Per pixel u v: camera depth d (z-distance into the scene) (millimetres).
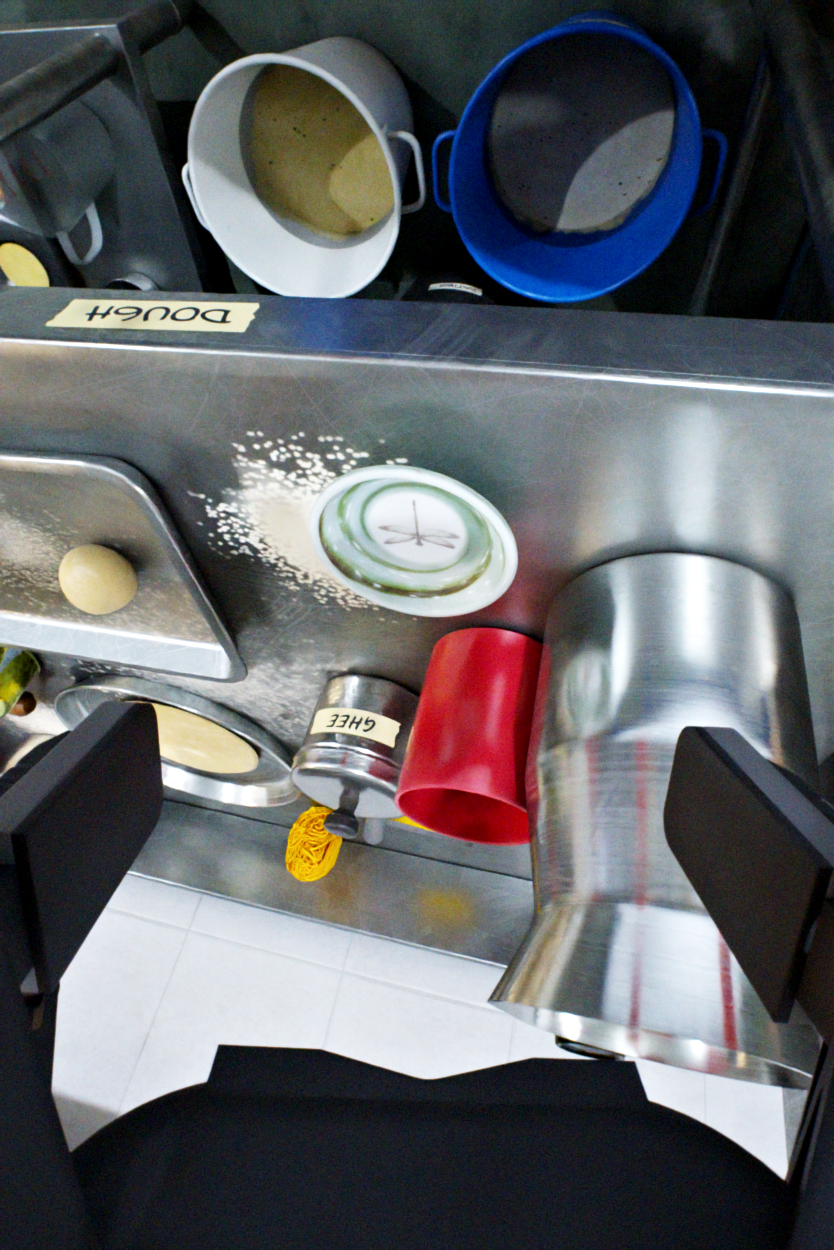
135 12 772
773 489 253
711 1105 655
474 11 800
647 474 262
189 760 676
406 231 1033
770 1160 627
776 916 76
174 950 781
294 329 267
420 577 330
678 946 205
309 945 774
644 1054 270
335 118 843
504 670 351
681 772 104
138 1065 714
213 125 786
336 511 299
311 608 400
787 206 887
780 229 911
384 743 421
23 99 629
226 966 767
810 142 419
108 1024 740
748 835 83
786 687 256
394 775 415
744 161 689
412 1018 721
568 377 236
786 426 231
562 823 248
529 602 346
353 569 326
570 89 759
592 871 231
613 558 305
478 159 790
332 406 272
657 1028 191
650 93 745
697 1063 261
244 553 371
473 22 809
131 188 857
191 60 911
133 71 750
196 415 293
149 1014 743
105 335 277
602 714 254
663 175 783
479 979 739
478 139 771
